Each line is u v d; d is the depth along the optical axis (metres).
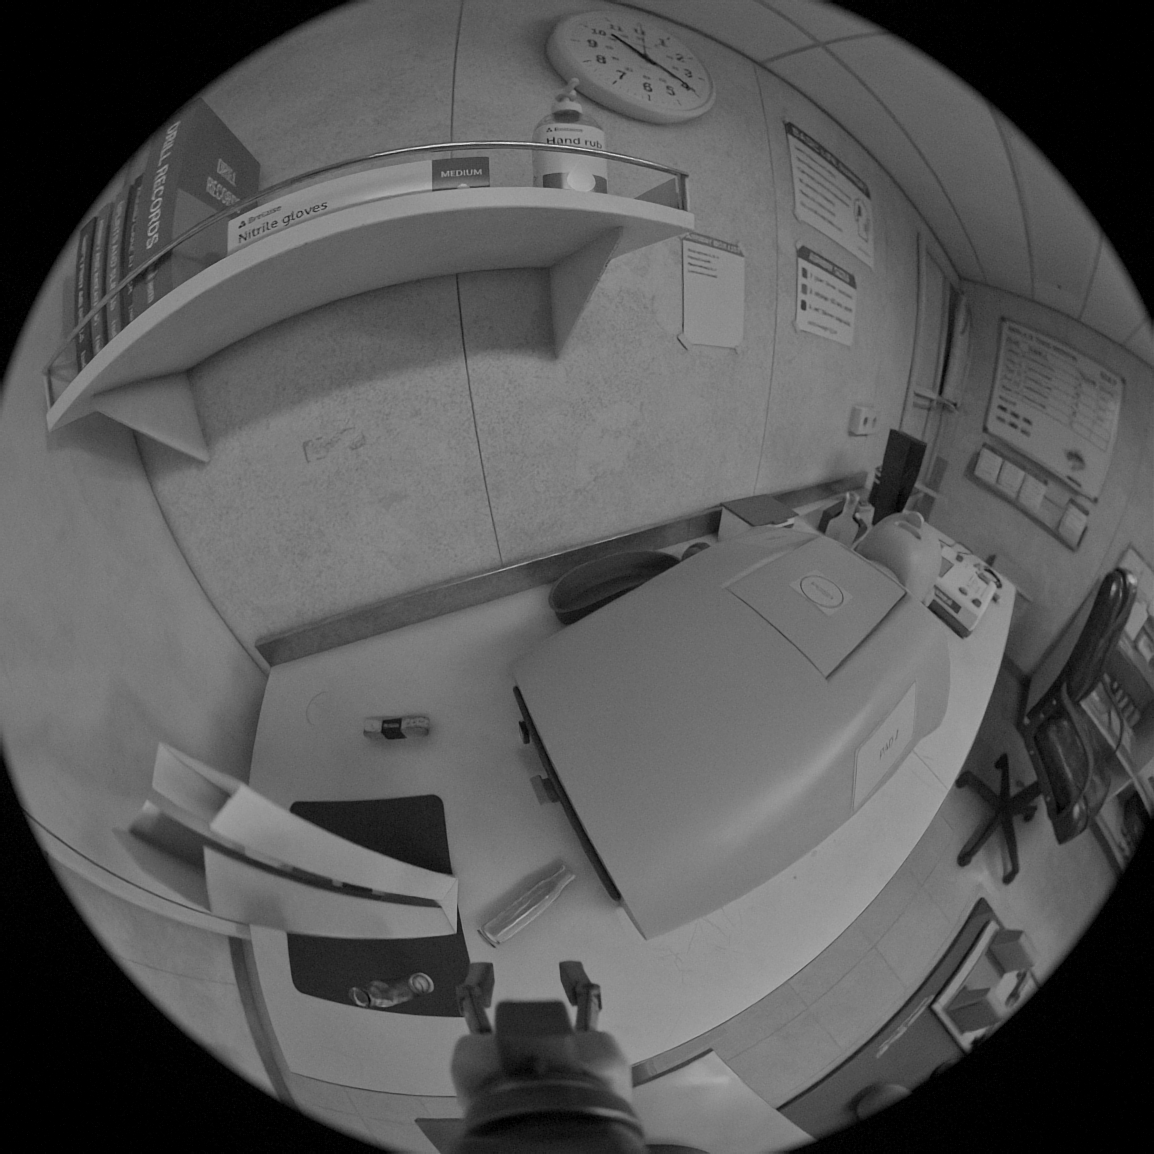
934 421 1.154
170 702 0.208
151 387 0.134
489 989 0.077
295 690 0.428
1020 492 0.831
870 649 0.220
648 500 0.654
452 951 0.179
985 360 0.789
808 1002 0.298
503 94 0.149
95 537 0.112
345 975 0.120
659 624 0.285
